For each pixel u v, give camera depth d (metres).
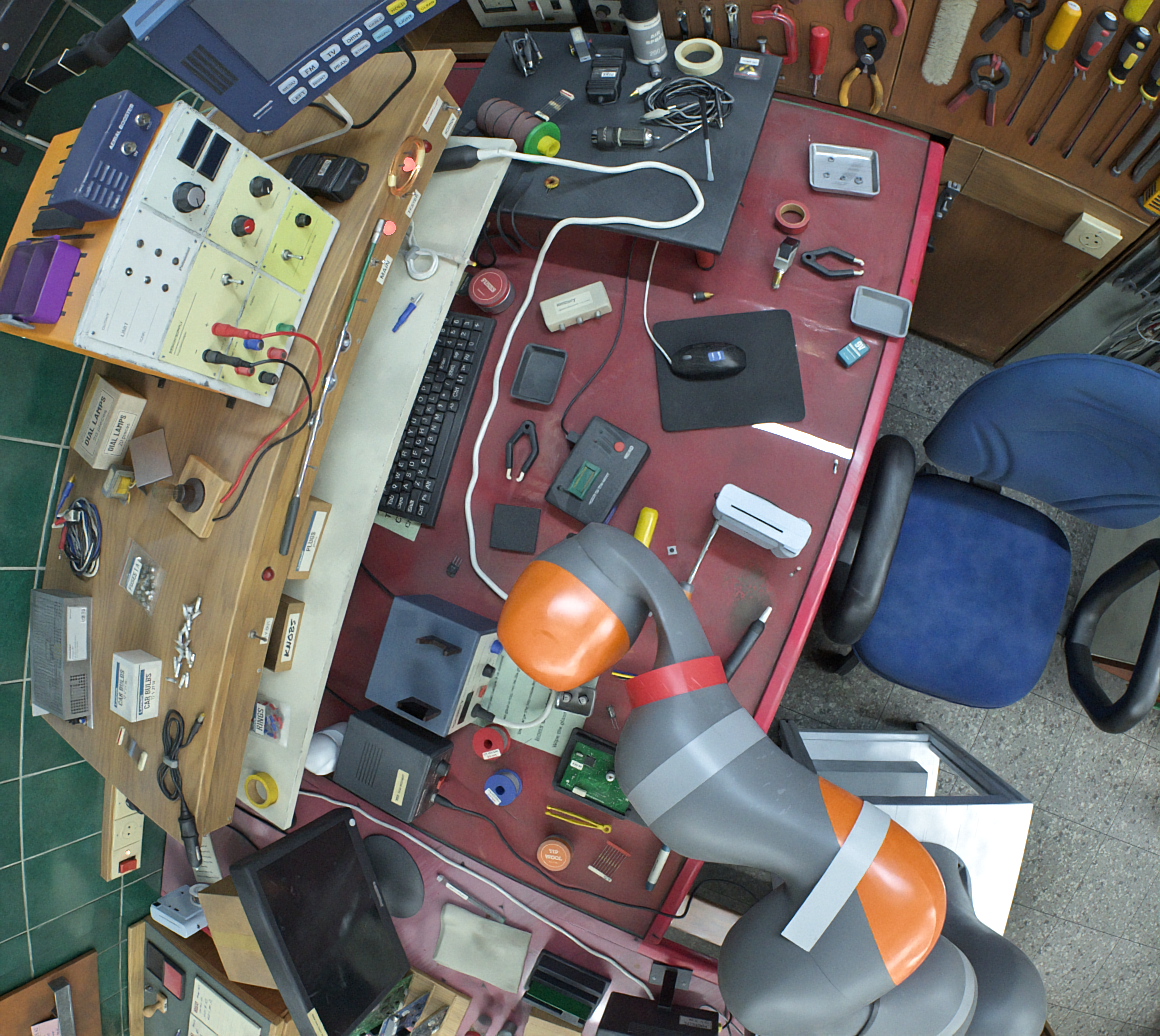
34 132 0.486
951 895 0.763
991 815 0.858
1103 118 0.466
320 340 0.614
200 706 0.680
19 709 0.809
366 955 0.893
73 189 0.329
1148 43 0.303
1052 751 1.346
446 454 0.977
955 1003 0.435
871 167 0.752
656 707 0.501
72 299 0.389
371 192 0.586
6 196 0.502
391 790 0.940
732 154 0.710
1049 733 1.350
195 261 0.453
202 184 0.417
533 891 0.975
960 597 1.050
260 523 0.644
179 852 1.248
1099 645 1.147
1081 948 1.289
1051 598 0.980
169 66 0.322
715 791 0.461
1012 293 1.000
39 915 0.919
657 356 0.878
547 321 0.900
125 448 0.709
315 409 0.669
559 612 0.544
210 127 0.391
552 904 0.966
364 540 0.786
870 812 0.436
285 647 0.794
